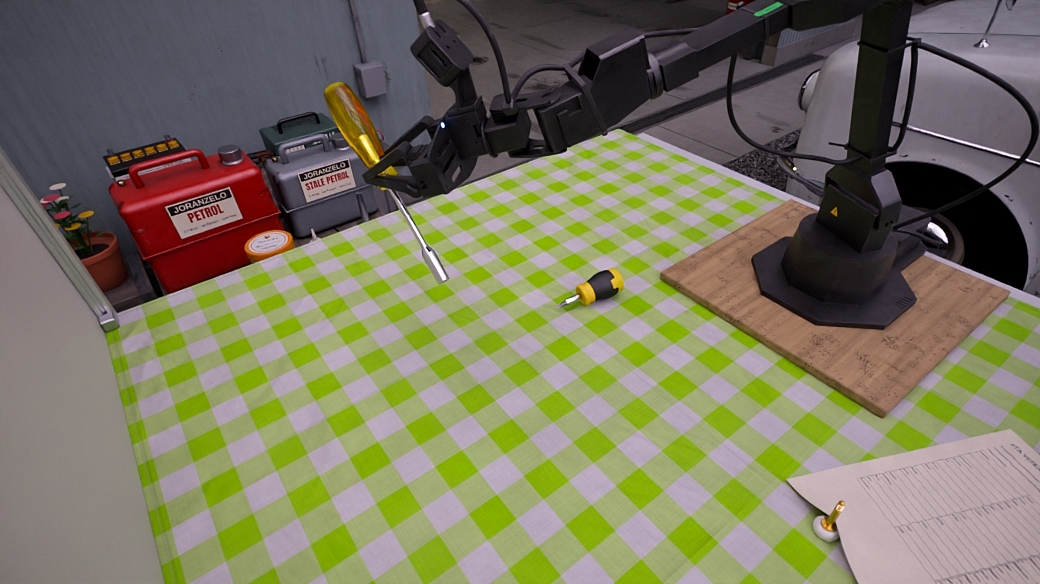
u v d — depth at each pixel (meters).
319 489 0.592
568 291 0.837
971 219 1.545
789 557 0.523
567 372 0.710
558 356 0.733
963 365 0.701
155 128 1.766
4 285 0.507
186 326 0.801
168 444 0.643
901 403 0.658
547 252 0.917
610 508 0.566
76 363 0.595
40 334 0.533
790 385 0.683
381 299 0.835
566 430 0.641
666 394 0.678
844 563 0.518
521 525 0.554
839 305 0.759
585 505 0.569
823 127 1.713
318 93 2.017
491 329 0.777
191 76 1.758
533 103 0.513
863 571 0.509
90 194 1.751
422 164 0.505
